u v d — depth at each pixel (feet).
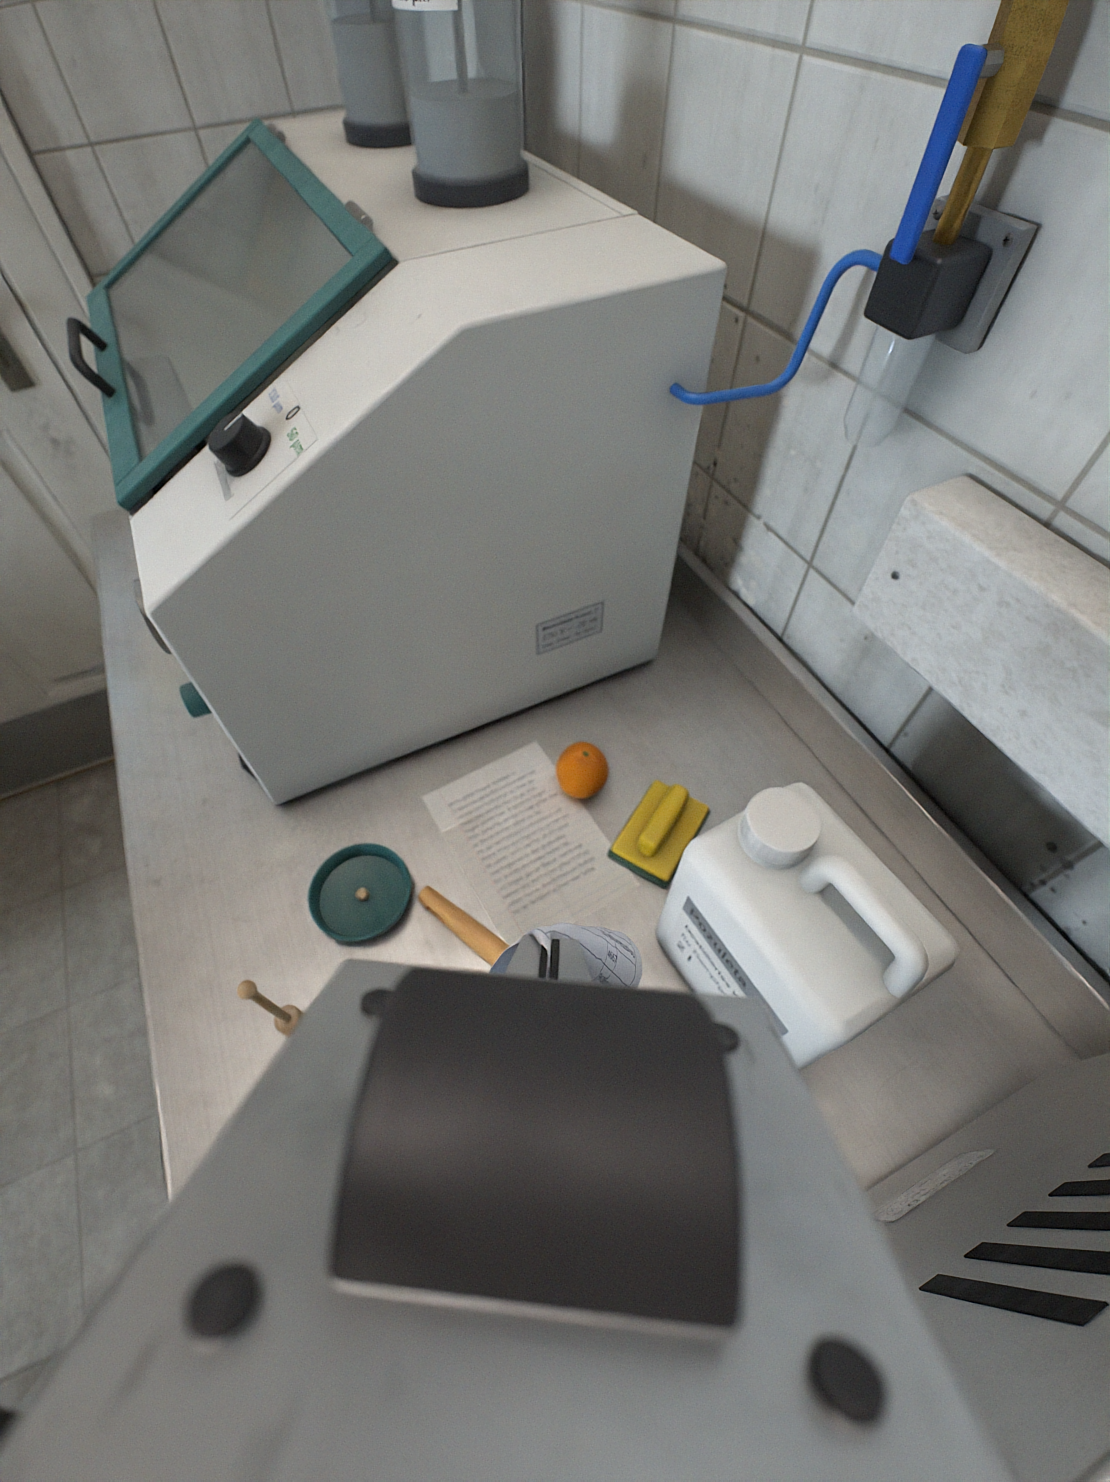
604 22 1.816
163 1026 1.666
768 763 2.073
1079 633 1.099
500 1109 0.210
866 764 1.871
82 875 5.185
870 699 1.853
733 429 1.959
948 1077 1.538
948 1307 0.690
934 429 1.383
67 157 3.050
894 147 1.246
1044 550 1.191
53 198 3.147
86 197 3.175
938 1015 1.620
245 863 1.929
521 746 2.143
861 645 1.809
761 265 1.636
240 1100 1.562
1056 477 1.201
